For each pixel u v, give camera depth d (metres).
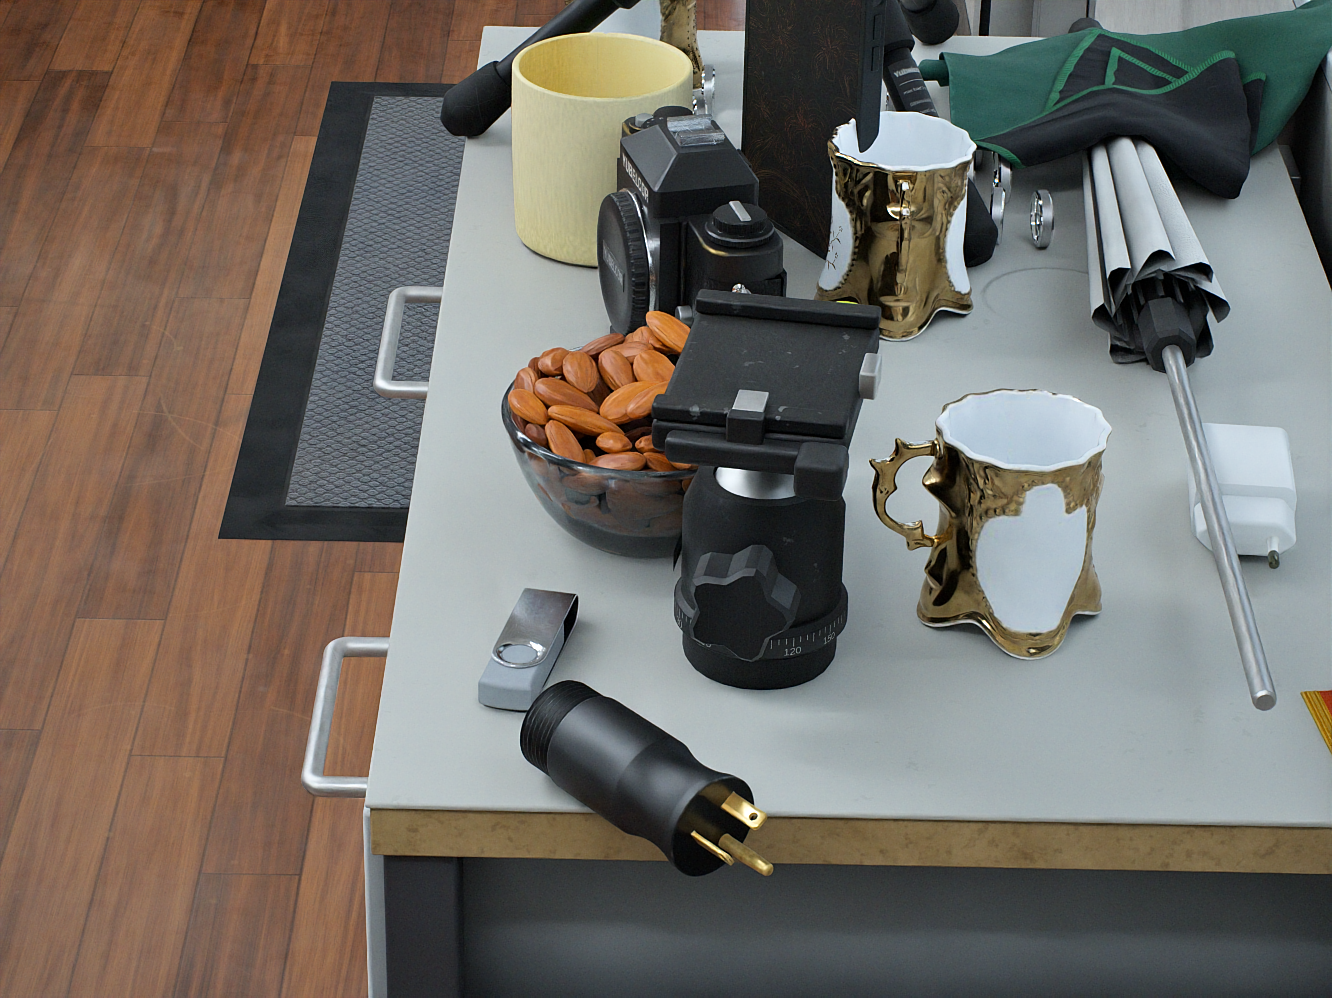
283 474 2.814
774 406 1.124
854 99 1.436
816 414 1.119
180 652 2.576
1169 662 1.212
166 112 3.480
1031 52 1.635
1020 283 1.481
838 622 1.191
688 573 1.186
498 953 1.199
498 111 1.597
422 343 3.023
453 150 3.395
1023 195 1.562
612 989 1.206
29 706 2.507
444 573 1.257
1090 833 1.131
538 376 1.283
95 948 2.253
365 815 1.167
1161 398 1.389
